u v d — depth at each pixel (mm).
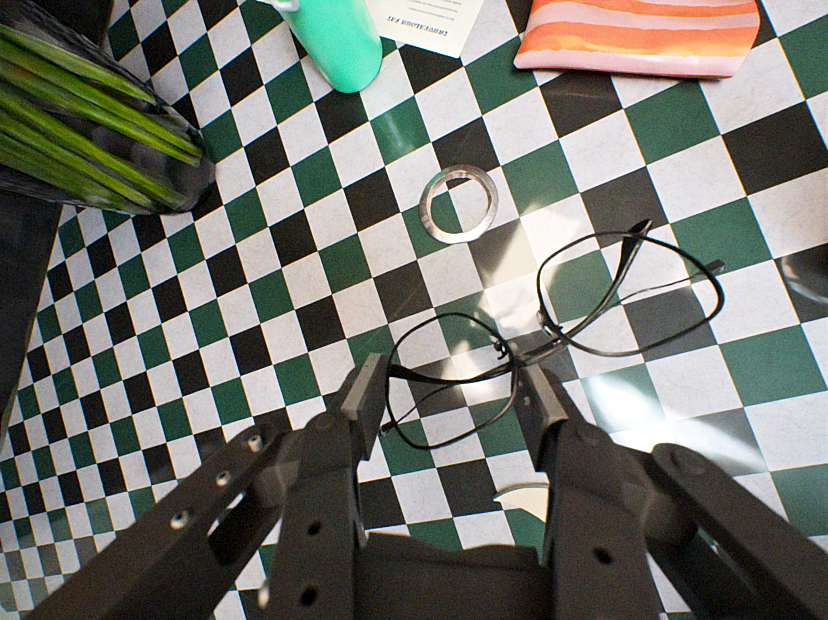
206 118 359
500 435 276
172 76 371
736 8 208
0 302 425
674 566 58
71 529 459
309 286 327
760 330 221
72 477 454
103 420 430
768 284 219
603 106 244
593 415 254
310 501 50
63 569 468
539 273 103
